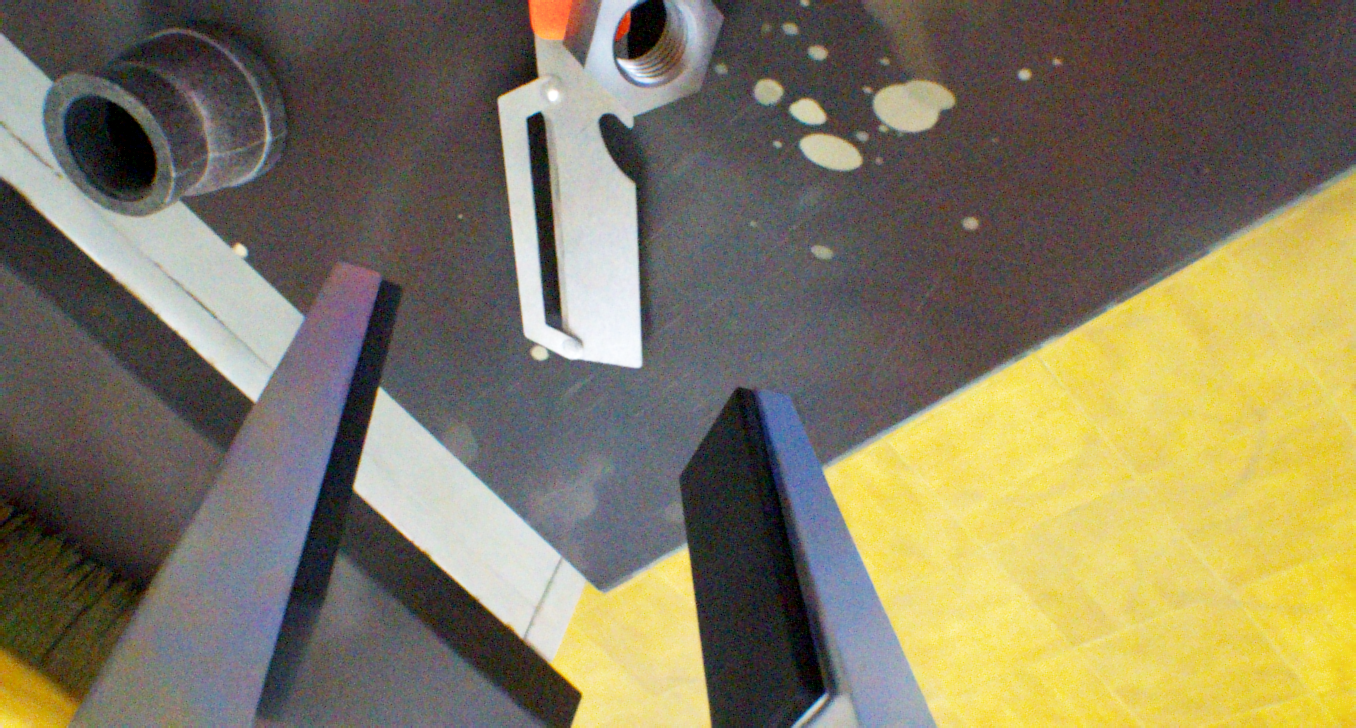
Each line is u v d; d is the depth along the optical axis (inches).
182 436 13.11
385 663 14.83
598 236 9.46
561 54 8.55
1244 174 7.97
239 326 14.44
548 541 12.43
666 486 11.41
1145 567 50.35
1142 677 54.50
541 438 11.49
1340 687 51.45
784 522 2.88
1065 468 48.30
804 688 2.41
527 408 11.29
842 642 2.47
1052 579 52.29
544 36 8.30
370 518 14.36
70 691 13.93
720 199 9.24
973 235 8.82
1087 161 8.22
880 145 8.58
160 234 14.24
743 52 8.44
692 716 66.47
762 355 10.08
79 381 13.02
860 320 9.58
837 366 9.93
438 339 11.06
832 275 9.39
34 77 14.04
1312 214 38.98
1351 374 42.14
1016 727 59.16
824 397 10.18
